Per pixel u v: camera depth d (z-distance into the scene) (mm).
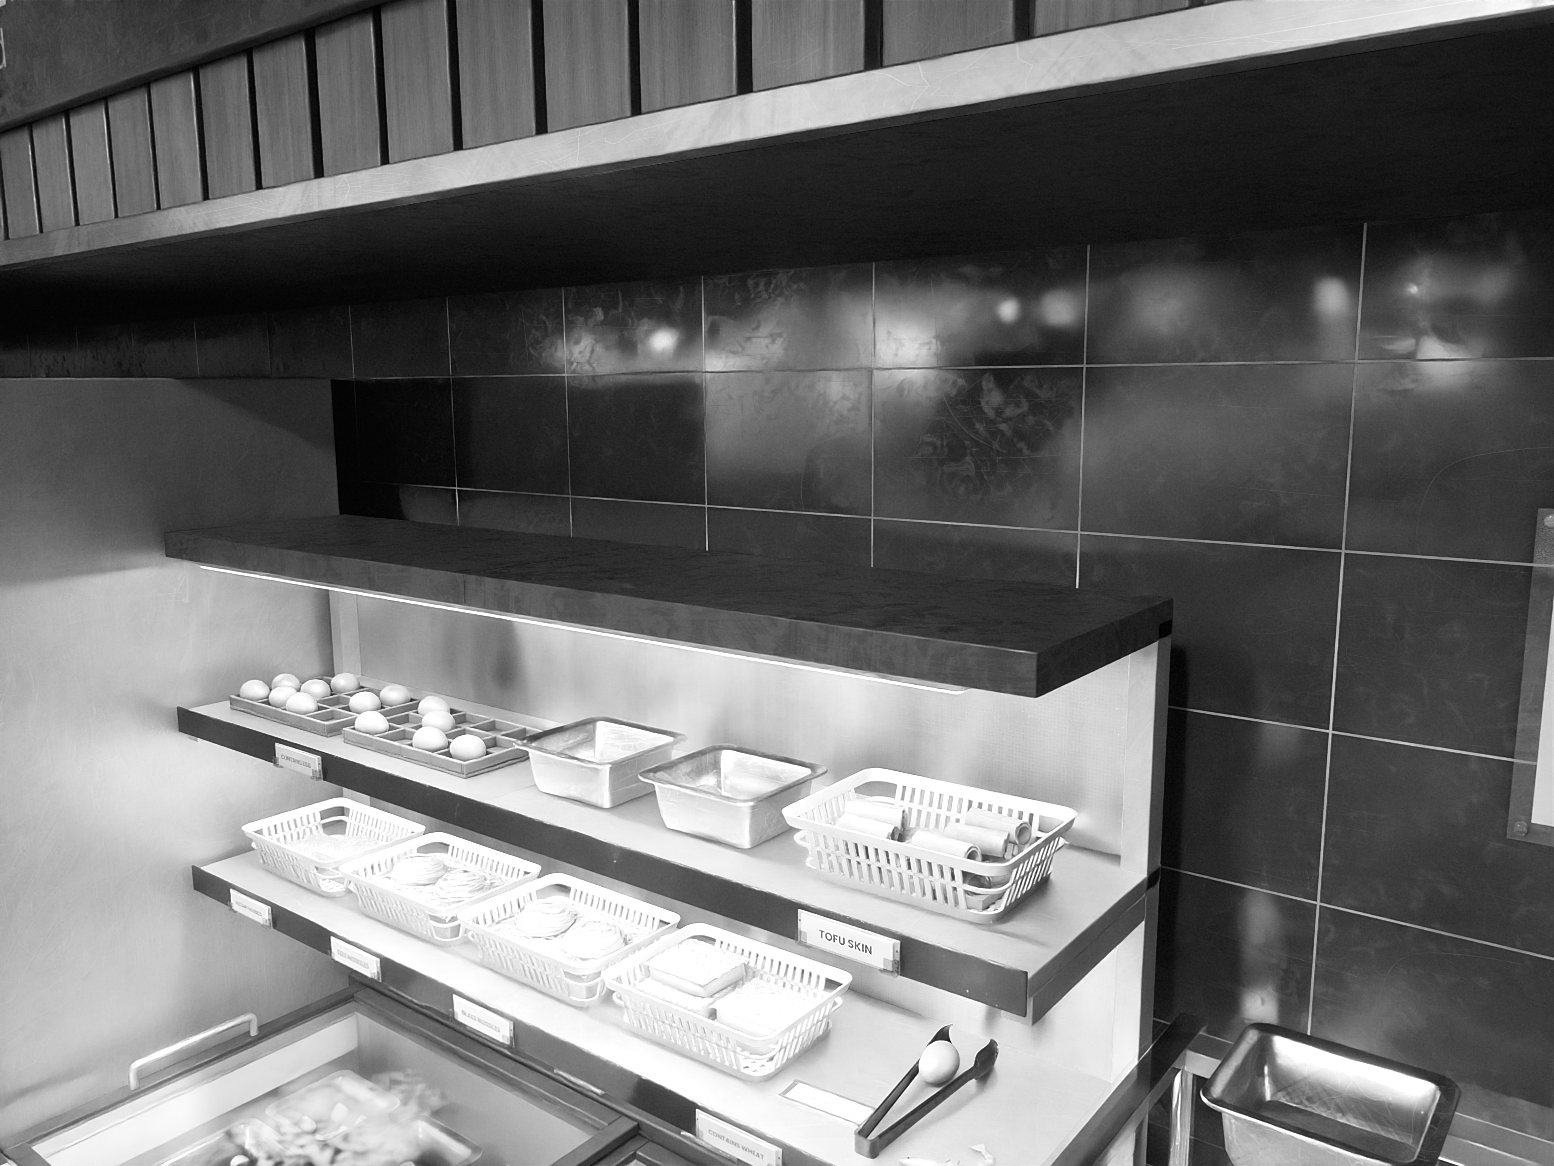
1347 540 1282
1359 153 858
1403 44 581
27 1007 1818
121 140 1323
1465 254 1181
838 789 1342
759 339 1724
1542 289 1146
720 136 811
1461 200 1083
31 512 1759
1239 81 651
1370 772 1299
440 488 2218
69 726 1829
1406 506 1243
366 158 1065
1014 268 1472
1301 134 791
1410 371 1224
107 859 1893
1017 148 833
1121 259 1390
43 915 1824
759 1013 1420
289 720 1838
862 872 1246
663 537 1891
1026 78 675
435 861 1830
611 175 928
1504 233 1158
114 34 1262
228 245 1351
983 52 689
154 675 1925
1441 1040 1291
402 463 2278
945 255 1519
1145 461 1405
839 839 1213
